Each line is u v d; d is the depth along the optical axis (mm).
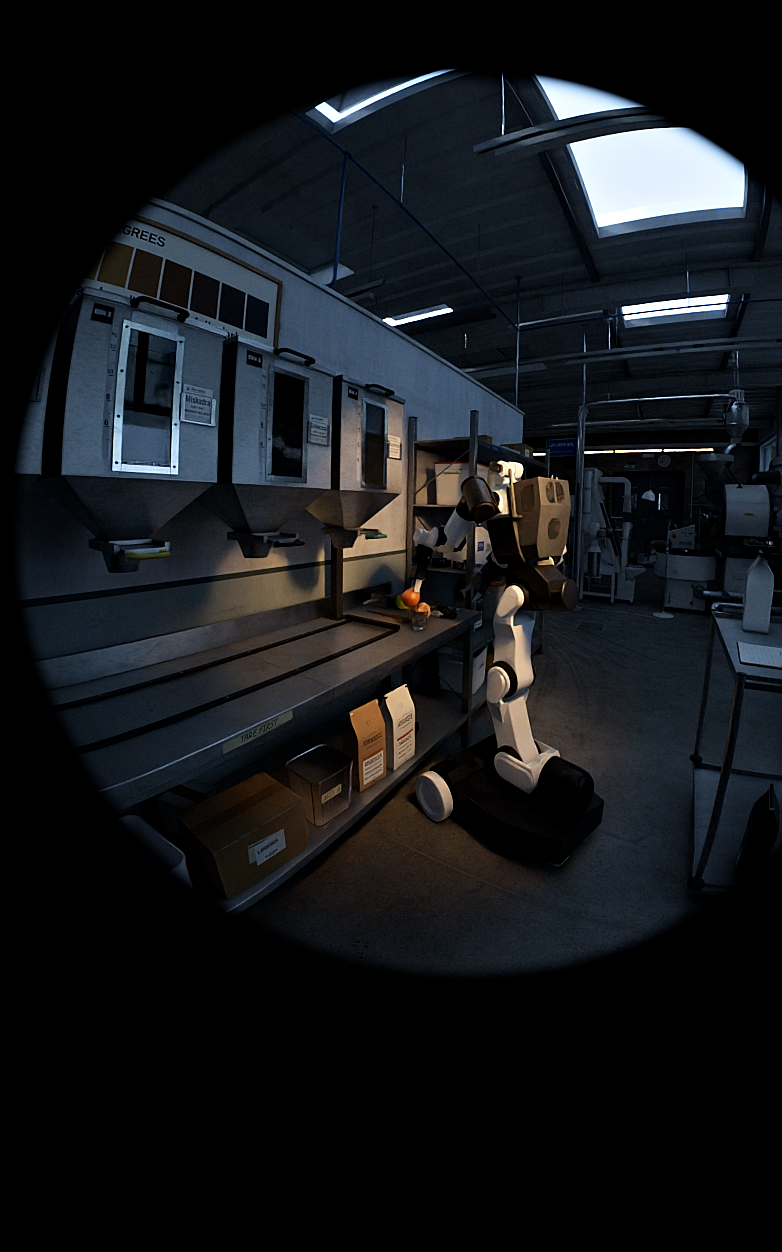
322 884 1195
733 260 3376
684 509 11465
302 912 1064
